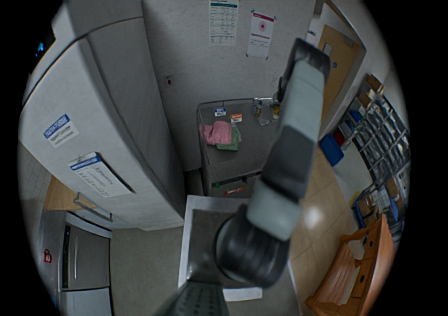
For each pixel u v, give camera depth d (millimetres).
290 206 150
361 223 1113
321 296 788
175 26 553
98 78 187
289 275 1118
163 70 743
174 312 114
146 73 546
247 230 172
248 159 657
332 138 2043
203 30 614
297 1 450
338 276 847
